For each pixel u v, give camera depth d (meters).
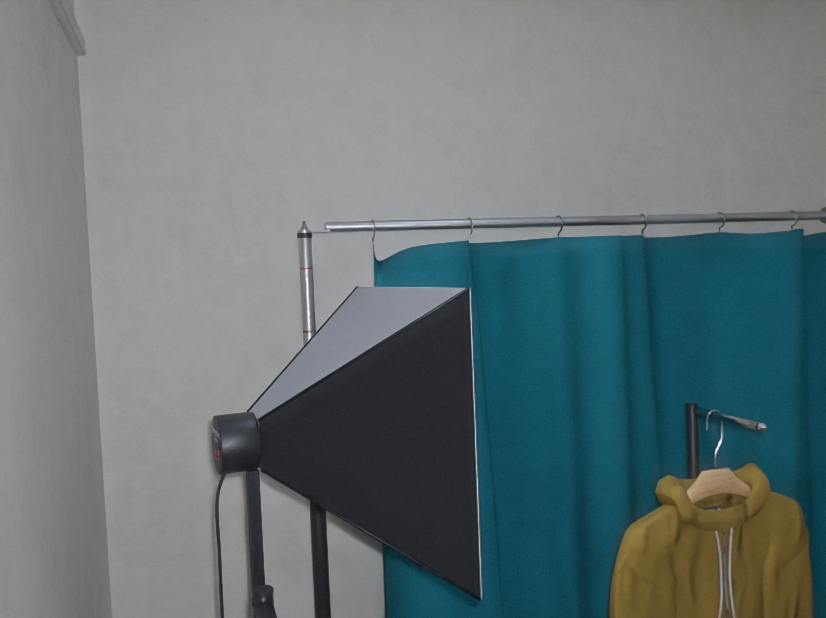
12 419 0.978
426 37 2.072
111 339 1.867
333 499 1.237
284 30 1.961
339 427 1.229
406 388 1.204
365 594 2.078
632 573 1.519
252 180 1.951
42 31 1.361
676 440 2.211
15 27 1.131
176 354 1.912
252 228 1.955
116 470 1.881
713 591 1.581
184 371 1.919
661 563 1.528
